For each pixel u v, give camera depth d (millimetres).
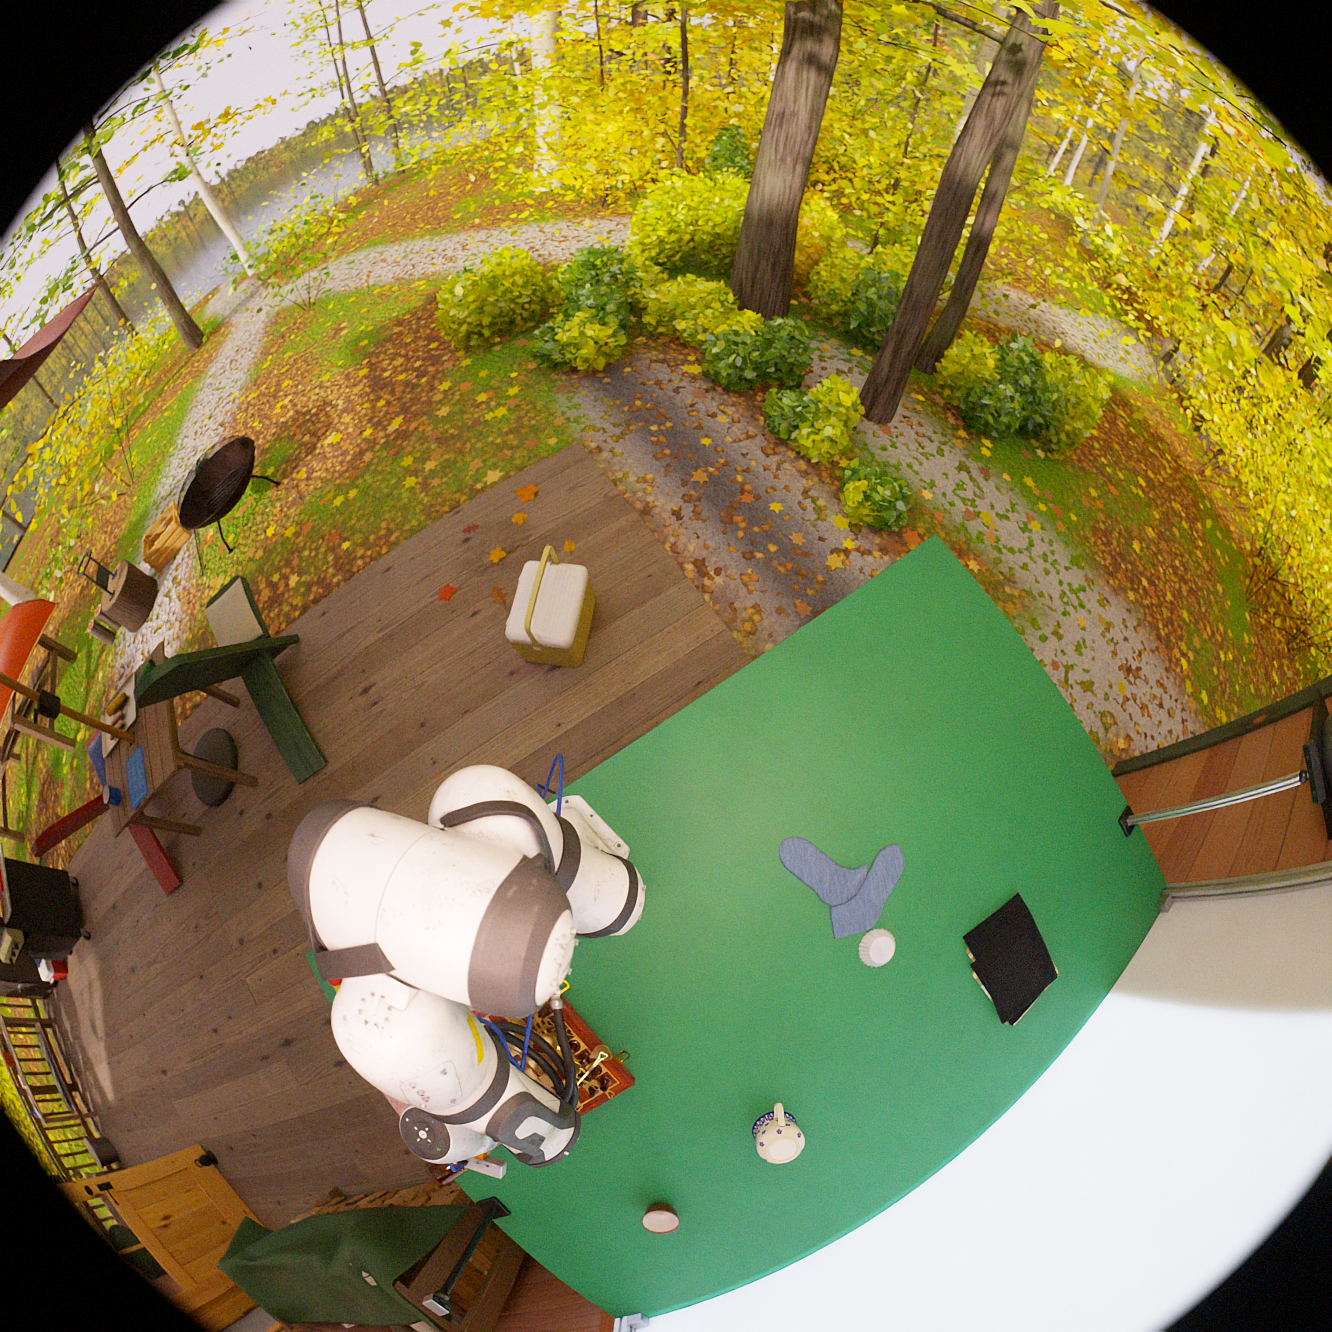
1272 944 388
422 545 2208
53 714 756
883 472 2256
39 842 668
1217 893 665
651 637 2062
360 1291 405
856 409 2405
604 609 2101
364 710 1926
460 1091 262
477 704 1951
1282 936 371
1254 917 495
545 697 1968
